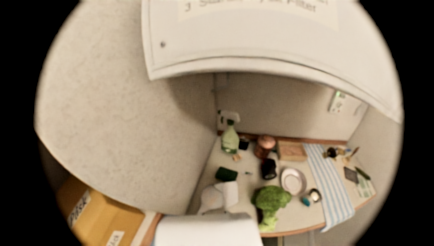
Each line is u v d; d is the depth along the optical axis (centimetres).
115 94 6.7
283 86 36.0
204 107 36.2
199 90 30.0
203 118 36.4
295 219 15.4
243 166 41.7
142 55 8.8
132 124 9.7
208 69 6.3
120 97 7.5
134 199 8.0
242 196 29.0
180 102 20.9
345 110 25.9
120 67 6.3
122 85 7.4
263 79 37.3
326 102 30.5
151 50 5.9
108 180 5.1
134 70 8.5
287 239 30.5
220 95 47.7
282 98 39.3
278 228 14.9
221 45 5.0
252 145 53.4
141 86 10.3
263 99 42.7
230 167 41.9
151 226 11.0
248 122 52.7
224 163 44.1
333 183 19.2
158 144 15.1
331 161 29.6
